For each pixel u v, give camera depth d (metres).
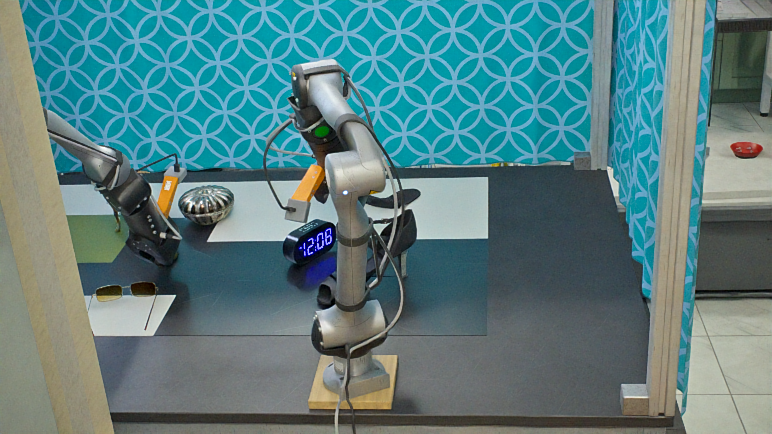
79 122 2.581
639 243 1.990
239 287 2.010
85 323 1.171
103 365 1.780
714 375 2.865
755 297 3.243
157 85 2.520
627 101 2.150
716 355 2.956
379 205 2.311
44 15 2.465
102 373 1.756
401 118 2.481
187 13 2.434
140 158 2.611
